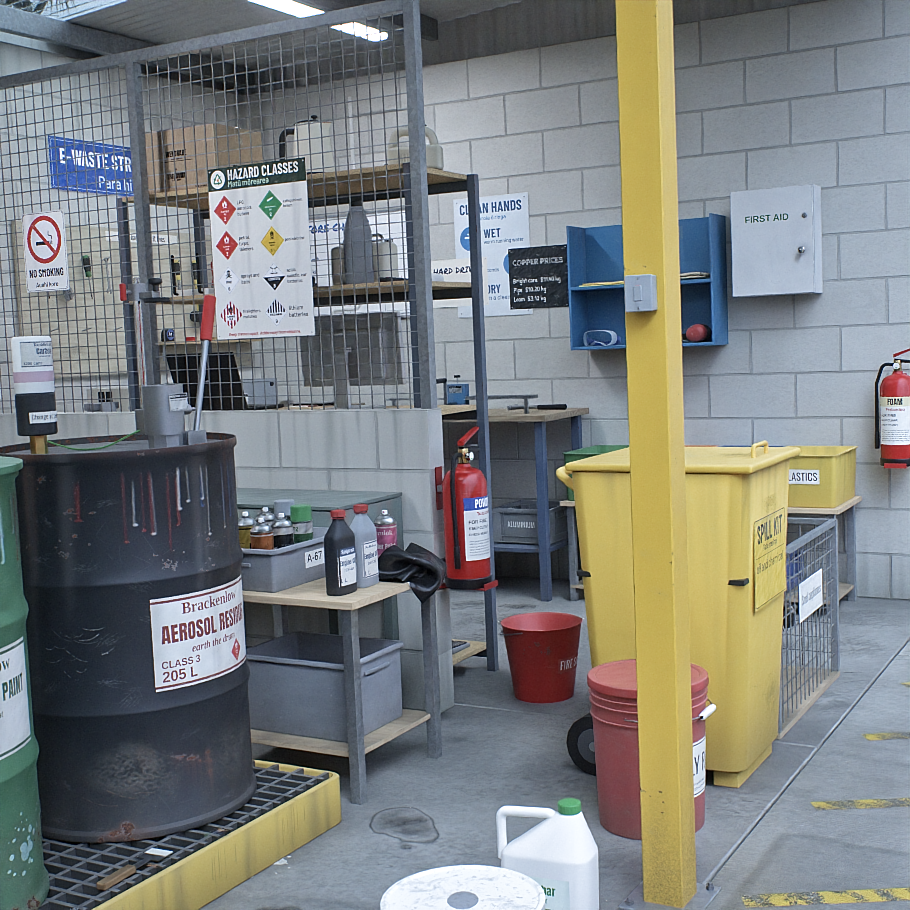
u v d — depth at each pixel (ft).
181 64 21.328
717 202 19.095
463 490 13.305
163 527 9.409
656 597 8.754
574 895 8.215
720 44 18.837
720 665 10.999
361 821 10.808
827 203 18.314
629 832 10.179
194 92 21.977
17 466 8.242
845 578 18.722
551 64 20.174
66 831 9.510
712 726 11.120
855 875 9.343
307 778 10.714
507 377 21.108
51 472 9.248
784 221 18.133
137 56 15.057
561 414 19.426
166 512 9.418
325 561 11.284
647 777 8.922
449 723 13.441
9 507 8.217
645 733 8.896
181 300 15.419
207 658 9.711
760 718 11.457
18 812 8.188
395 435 13.727
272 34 14.087
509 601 19.446
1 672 8.043
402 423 13.669
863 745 12.182
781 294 18.326
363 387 22.519
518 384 21.021
